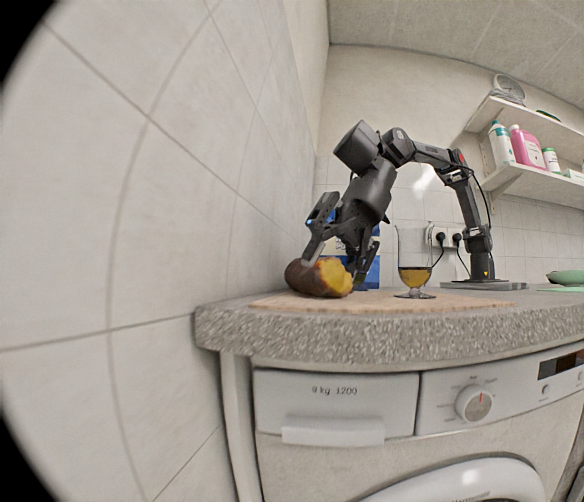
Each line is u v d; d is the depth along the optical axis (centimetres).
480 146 91.8
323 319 16.2
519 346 15.9
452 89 98.6
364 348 15.9
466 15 71.3
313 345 15.8
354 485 19.6
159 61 9.1
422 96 96.8
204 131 16.5
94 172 6.9
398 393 21.4
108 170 7.8
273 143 36.2
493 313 16.6
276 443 20.5
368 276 59.8
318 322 16.1
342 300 25.7
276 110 35.3
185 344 15.1
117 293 8.9
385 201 30.1
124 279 9.5
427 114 94.9
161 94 10.3
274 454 20.2
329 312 18.6
